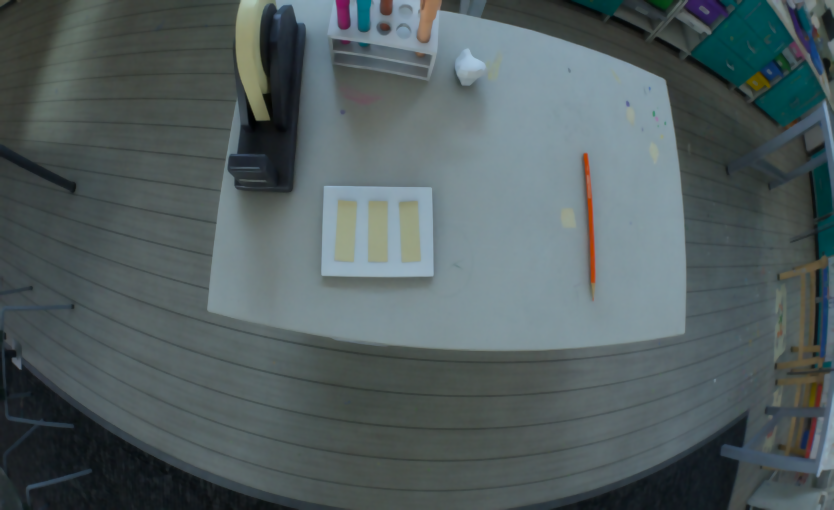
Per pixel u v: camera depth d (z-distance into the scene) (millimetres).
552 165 435
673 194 423
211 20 1379
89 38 1408
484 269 410
